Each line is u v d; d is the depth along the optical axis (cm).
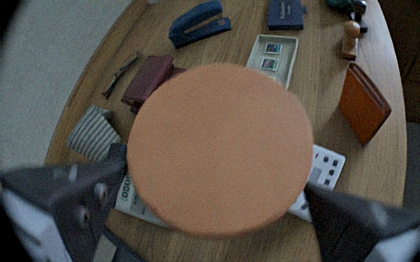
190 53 42.3
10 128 28.8
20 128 31.6
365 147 23.8
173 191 7.8
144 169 8.3
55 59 38.5
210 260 24.3
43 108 37.6
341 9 34.9
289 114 9.0
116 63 51.7
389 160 21.7
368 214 5.1
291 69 31.4
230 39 40.3
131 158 8.6
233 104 9.4
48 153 38.4
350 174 23.3
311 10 37.2
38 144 36.8
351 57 29.0
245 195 7.5
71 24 40.1
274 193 7.5
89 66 47.2
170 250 26.5
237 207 7.4
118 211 32.2
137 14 58.3
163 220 7.4
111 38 51.8
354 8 28.3
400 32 57.5
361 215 5.1
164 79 38.2
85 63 47.5
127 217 31.1
